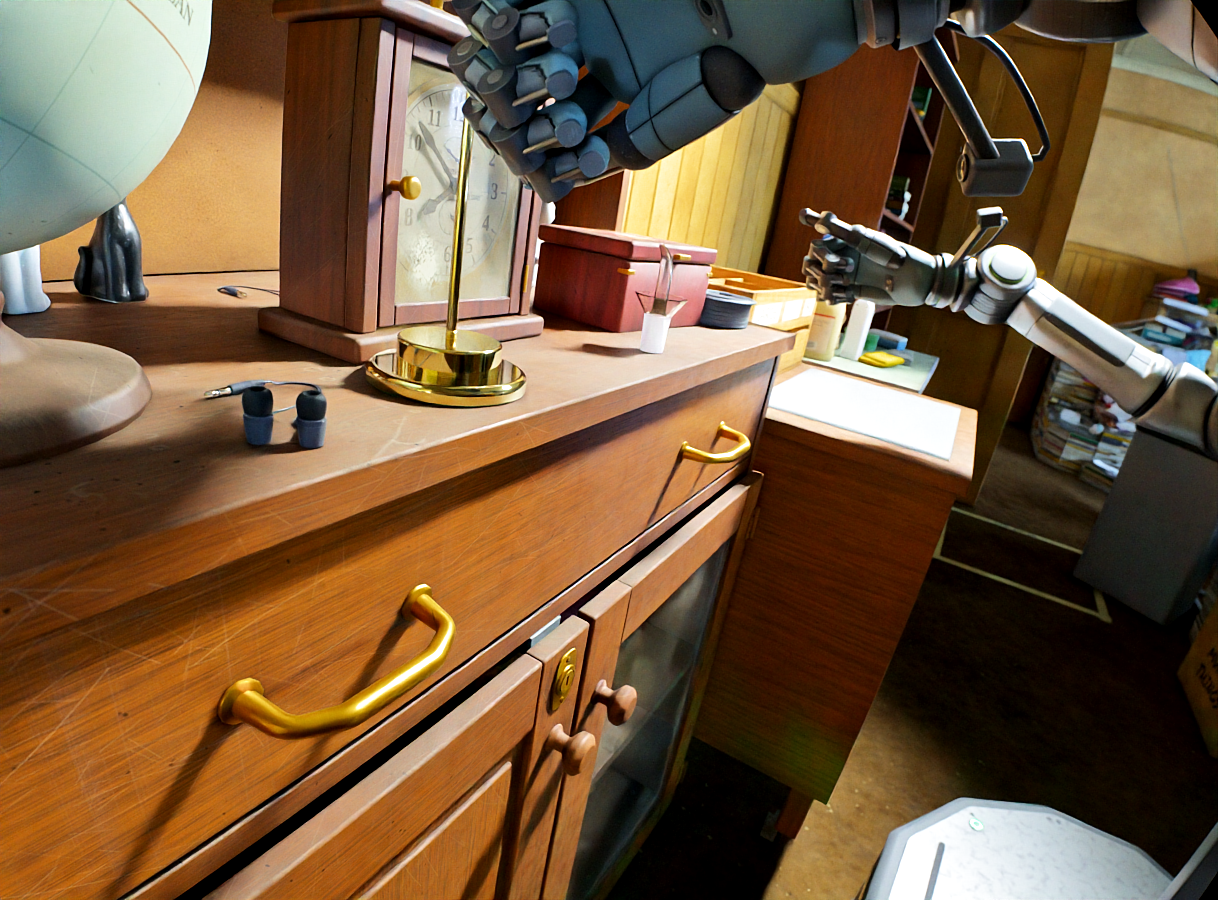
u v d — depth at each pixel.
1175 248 4.086
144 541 0.179
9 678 0.163
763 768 0.995
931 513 0.778
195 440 0.242
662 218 1.330
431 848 0.377
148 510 0.190
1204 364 3.719
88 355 0.257
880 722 1.409
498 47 0.216
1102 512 2.144
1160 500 1.970
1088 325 0.699
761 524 0.902
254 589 0.233
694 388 0.561
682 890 0.974
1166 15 0.148
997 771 1.297
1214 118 3.696
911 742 1.358
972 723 1.438
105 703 0.192
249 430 0.243
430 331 0.362
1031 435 4.305
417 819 0.348
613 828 0.960
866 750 1.321
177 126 0.226
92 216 0.220
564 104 0.232
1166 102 3.865
